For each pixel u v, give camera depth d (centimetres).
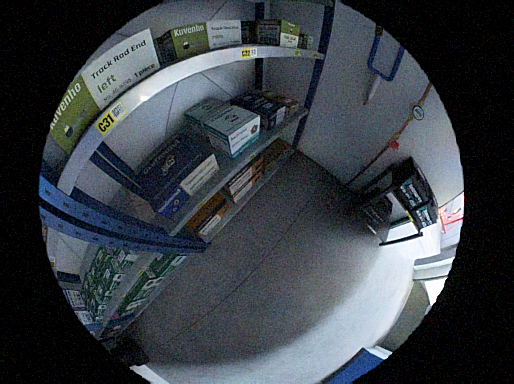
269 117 47.8
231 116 41.5
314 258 79.7
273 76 71.2
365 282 66.0
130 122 33.8
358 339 37.3
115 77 5.5
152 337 43.2
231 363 40.9
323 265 77.1
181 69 11.6
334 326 53.1
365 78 31.2
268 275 76.5
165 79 11.1
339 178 103.1
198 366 34.3
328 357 34.7
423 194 27.0
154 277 53.4
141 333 41.7
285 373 31.3
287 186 102.0
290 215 92.8
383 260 70.9
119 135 32.6
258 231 88.7
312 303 65.7
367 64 21.5
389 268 65.9
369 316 48.4
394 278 59.2
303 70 54.1
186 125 59.5
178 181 35.0
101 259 25.2
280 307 66.4
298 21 21.9
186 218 41.0
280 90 78.9
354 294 63.4
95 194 32.3
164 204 33.4
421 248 61.4
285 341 52.4
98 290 17.9
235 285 73.9
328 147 90.2
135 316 43.9
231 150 43.5
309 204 95.8
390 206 62.9
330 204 95.4
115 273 24.4
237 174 59.6
